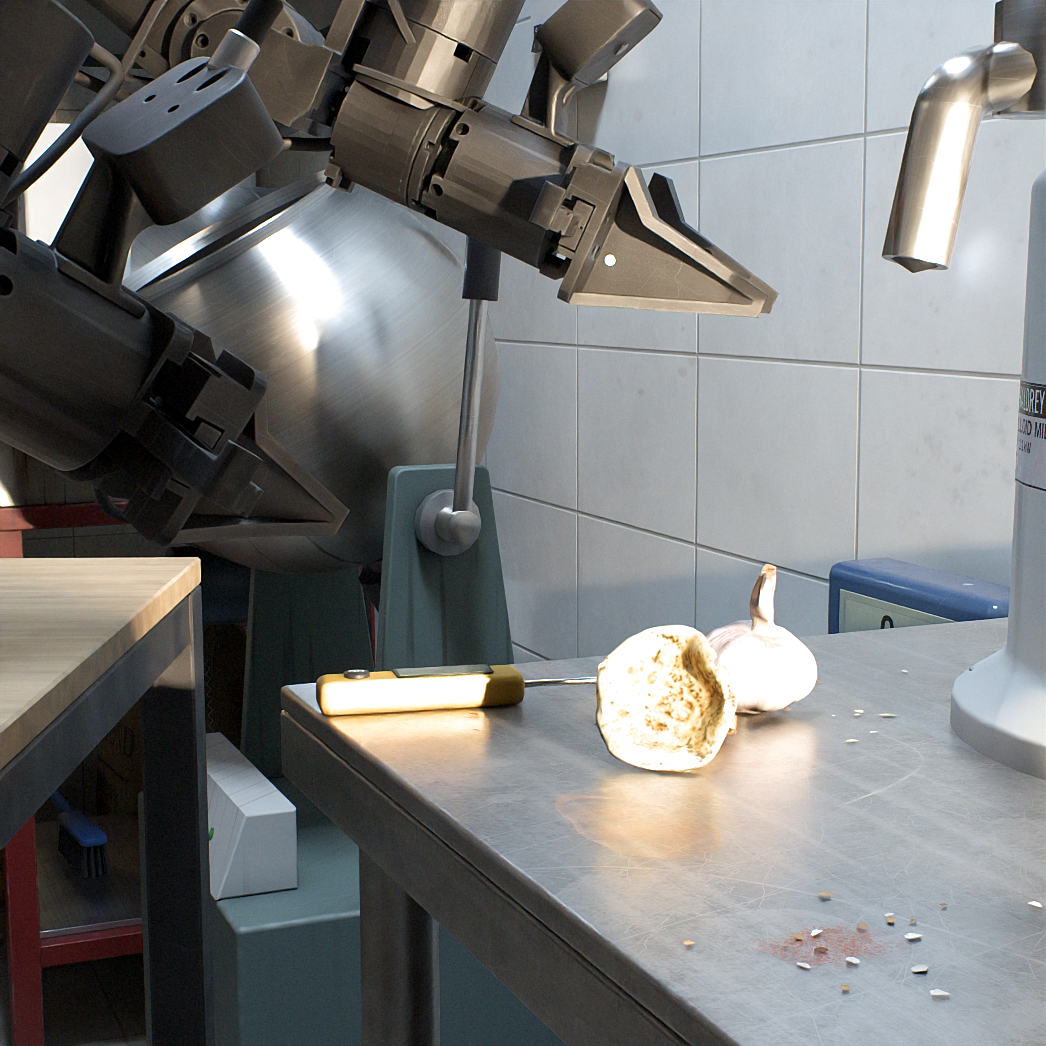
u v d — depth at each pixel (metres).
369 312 1.614
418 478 1.588
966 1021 0.462
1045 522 0.715
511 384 2.296
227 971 1.626
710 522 1.821
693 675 0.718
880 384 1.525
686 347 1.848
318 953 1.615
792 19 1.622
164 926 1.032
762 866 0.586
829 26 1.566
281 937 1.599
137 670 0.868
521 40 2.202
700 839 0.615
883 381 1.521
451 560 1.610
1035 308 0.725
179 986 1.037
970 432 1.413
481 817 0.642
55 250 0.519
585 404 2.088
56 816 3.421
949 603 1.281
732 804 0.656
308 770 0.815
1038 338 0.722
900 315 1.492
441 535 1.572
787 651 0.779
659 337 1.903
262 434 0.549
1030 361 0.732
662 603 1.932
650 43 1.883
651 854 0.599
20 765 0.663
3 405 0.506
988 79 0.639
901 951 0.511
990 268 1.378
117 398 0.518
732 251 1.747
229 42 0.527
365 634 2.086
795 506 1.666
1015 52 0.645
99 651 0.783
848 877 0.575
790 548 1.678
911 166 0.642
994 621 1.009
